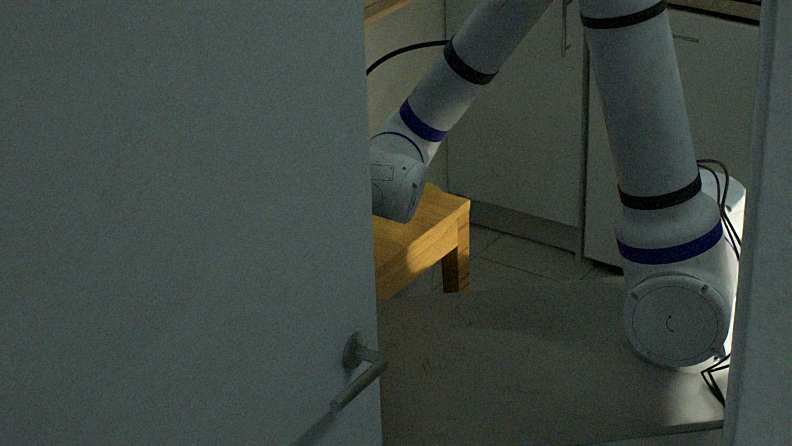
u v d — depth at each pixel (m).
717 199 2.189
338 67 1.756
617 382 2.293
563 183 4.107
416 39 4.017
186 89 1.515
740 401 0.408
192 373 1.639
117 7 1.393
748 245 0.400
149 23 1.439
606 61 1.953
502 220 4.370
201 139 1.556
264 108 1.643
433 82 2.218
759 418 0.406
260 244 1.699
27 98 1.317
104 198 1.442
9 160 1.315
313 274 1.815
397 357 2.378
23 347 1.387
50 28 1.321
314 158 1.756
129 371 1.539
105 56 1.395
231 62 1.571
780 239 0.379
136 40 1.429
